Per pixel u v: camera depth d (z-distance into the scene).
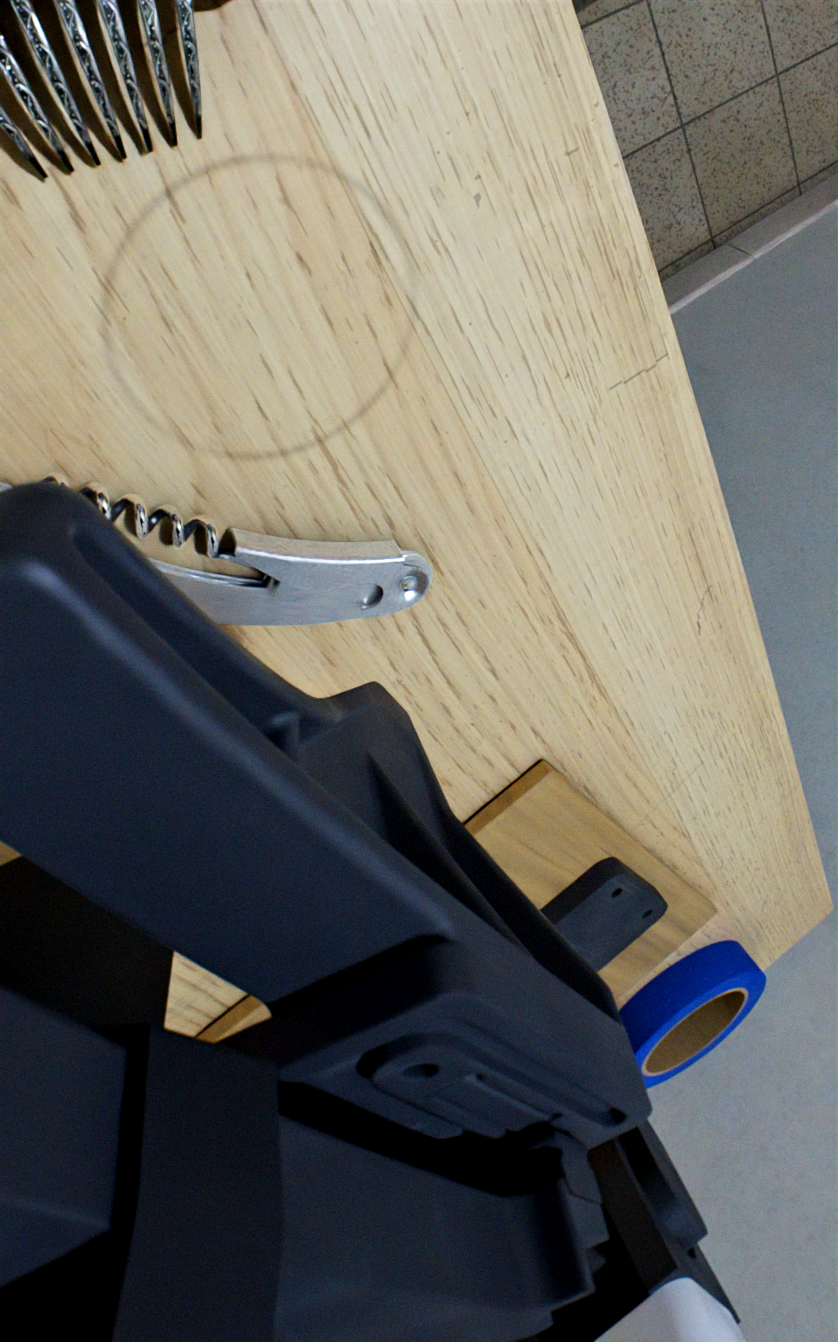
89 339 0.170
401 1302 0.054
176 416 0.187
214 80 0.163
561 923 0.332
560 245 0.223
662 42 1.166
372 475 0.221
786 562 0.867
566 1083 0.082
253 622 0.211
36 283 0.160
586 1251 0.230
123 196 0.163
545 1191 0.073
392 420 0.218
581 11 1.085
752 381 1.105
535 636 0.278
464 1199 0.067
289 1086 0.068
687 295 1.291
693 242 1.342
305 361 0.199
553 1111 0.080
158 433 0.186
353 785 0.111
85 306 0.167
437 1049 0.067
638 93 1.181
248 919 0.062
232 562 0.209
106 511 0.177
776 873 0.476
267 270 0.185
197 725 0.053
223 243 0.177
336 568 0.214
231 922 0.062
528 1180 0.076
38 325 0.163
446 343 0.217
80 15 0.145
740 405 1.077
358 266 0.196
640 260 0.238
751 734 0.382
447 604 0.252
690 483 0.286
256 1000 0.276
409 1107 0.075
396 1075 0.068
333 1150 0.057
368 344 0.206
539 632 0.278
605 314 0.239
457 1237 0.063
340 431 0.211
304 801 0.059
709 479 0.291
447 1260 0.059
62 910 0.117
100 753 0.051
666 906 0.375
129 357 0.176
